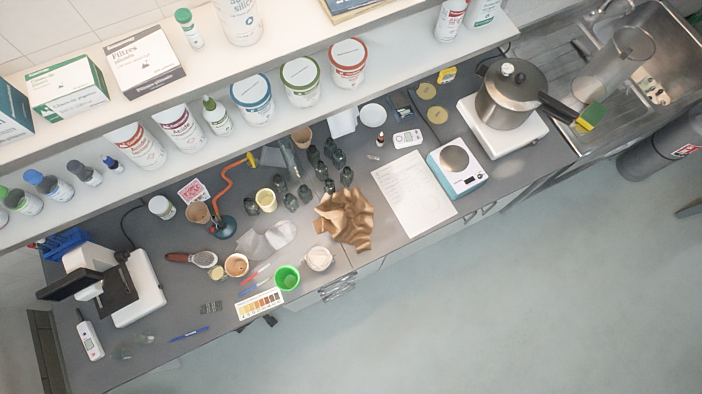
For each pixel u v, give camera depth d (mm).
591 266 2384
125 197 1126
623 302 2315
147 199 1549
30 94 802
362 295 2312
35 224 1102
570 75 1776
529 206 2507
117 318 1353
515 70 1469
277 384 2149
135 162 1105
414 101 1712
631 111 1716
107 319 1399
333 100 1247
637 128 1681
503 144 1579
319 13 958
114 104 868
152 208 1446
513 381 2168
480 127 1603
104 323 1394
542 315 2286
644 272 2375
